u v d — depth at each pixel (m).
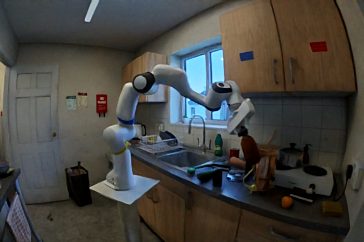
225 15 0.926
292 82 0.656
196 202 0.877
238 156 1.161
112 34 1.900
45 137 1.671
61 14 1.142
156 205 1.245
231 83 0.810
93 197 2.055
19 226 0.497
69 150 2.032
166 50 1.962
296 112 0.886
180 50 1.776
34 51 1.527
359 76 0.342
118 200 0.740
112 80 2.453
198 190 0.806
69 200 1.834
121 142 0.835
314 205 0.442
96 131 2.325
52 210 1.482
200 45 1.611
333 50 0.457
